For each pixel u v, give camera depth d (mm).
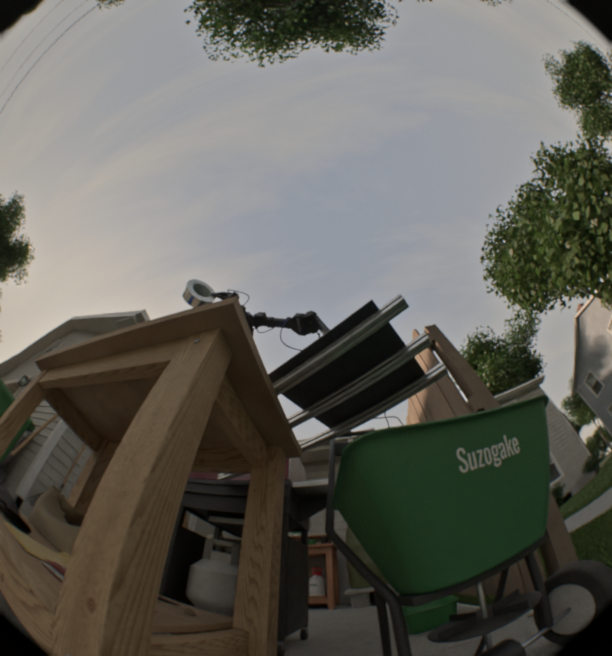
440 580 143
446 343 1327
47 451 1158
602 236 863
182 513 872
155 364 460
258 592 315
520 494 190
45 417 1562
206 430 711
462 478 231
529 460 220
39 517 237
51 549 162
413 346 590
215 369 451
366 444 291
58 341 4443
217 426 696
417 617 375
